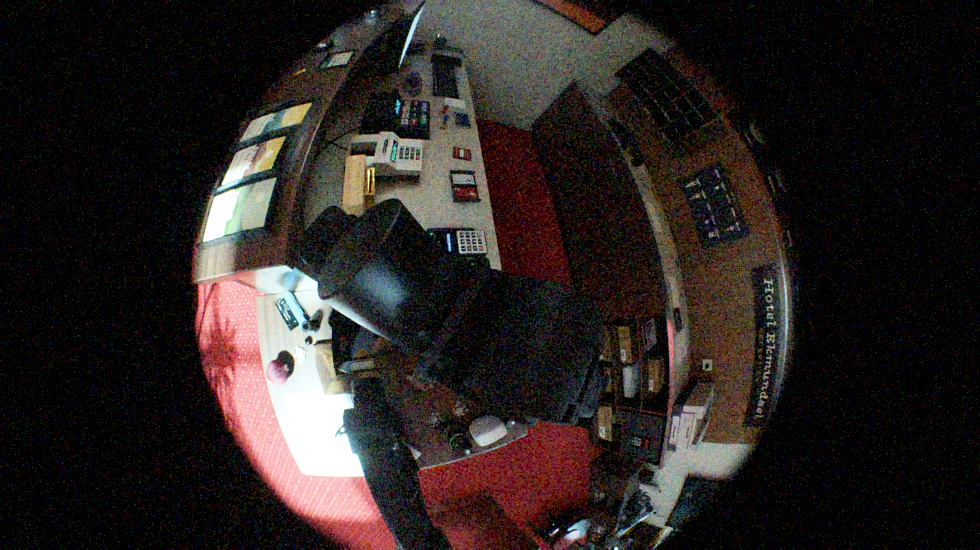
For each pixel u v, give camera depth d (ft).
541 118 6.161
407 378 1.817
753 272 2.355
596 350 0.430
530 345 0.303
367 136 1.771
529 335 0.311
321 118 0.890
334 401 1.488
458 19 2.220
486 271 0.347
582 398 0.387
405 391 1.827
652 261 3.865
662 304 3.712
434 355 0.299
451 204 2.386
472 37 2.878
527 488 4.513
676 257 4.250
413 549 0.389
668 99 3.016
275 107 0.653
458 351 0.371
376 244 0.248
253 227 0.641
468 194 2.482
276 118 0.665
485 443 1.757
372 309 0.276
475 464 4.147
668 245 4.077
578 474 5.331
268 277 0.966
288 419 1.171
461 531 2.490
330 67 0.872
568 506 4.914
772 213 1.647
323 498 2.158
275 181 0.719
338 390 1.478
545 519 4.446
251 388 2.171
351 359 0.550
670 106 2.872
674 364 3.418
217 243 0.481
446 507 3.322
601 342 0.401
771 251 1.861
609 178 4.501
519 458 4.640
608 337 5.331
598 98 4.634
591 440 5.624
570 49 3.265
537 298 0.337
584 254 5.600
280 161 0.747
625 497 3.886
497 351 0.319
